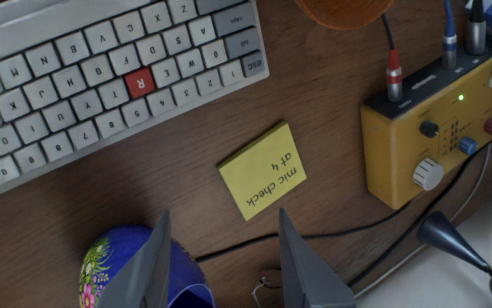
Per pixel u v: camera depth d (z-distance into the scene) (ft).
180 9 0.956
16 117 0.881
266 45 1.211
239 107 1.263
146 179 1.221
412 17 1.440
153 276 0.681
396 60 1.342
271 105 1.317
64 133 0.944
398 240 2.071
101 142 1.024
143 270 0.675
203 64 1.054
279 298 1.813
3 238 1.083
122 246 1.082
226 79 1.082
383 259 2.061
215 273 1.543
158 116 1.068
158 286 0.718
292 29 1.228
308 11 1.010
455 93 1.468
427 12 1.466
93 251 1.122
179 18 0.963
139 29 0.931
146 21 0.931
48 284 1.217
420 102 1.411
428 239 2.118
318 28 1.270
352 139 1.571
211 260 1.501
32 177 0.976
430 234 2.103
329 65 1.357
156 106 1.022
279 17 1.189
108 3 0.878
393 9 1.381
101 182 1.155
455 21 1.563
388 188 1.578
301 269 0.679
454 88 1.453
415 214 2.057
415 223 2.074
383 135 1.442
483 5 1.503
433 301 2.143
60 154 0.957
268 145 1.359
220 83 1.080
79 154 1.009
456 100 1.489
